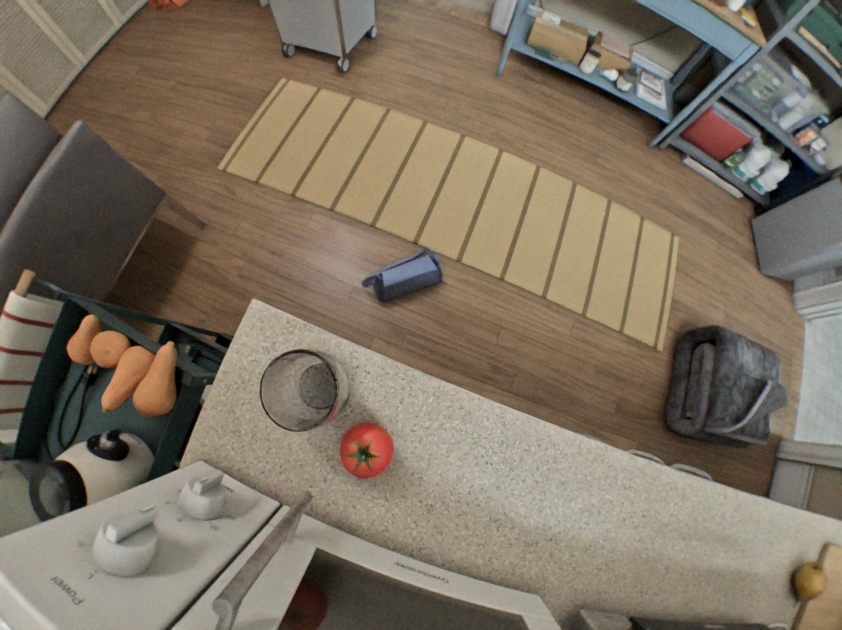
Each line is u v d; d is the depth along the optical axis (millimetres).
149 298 1257
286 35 1436
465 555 323
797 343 1373
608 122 1587
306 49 1590
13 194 782
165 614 125
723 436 1055
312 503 327
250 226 1348
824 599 286
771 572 317
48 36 1193
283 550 236
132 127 1443
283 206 1374
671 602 311
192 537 197
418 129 1484
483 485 341
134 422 501
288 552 237
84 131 656
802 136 1033
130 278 1270
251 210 1364
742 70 959
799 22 711
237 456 333
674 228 1468
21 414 458
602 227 1431
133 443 461
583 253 1396
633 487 345
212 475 246
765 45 788
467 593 271
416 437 349
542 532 331
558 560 324
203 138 1437
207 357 827
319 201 1378
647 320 1344
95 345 419
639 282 1384
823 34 675
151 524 164
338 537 293
